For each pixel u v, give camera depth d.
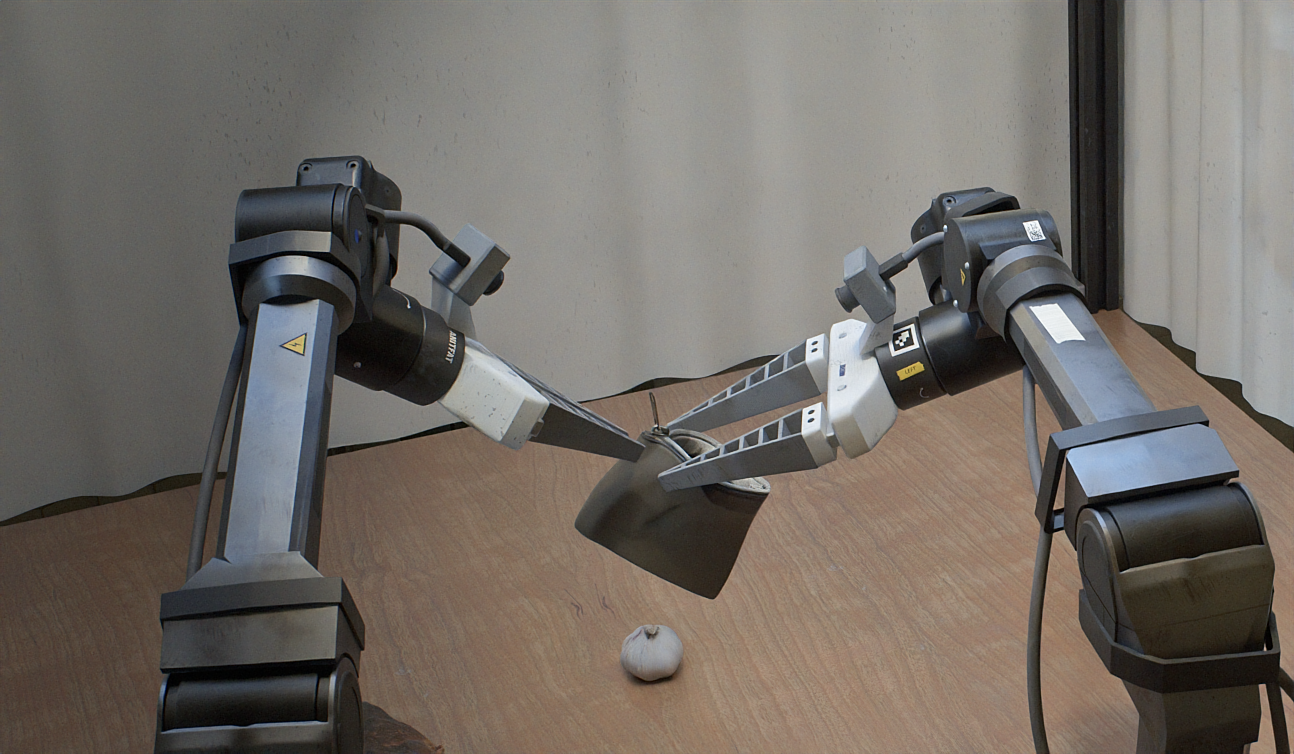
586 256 2.220
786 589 1.954
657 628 1.813
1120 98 2.412
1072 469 1.106
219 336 2.084
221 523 0.999
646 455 1.371
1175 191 2.328
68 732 1.746
